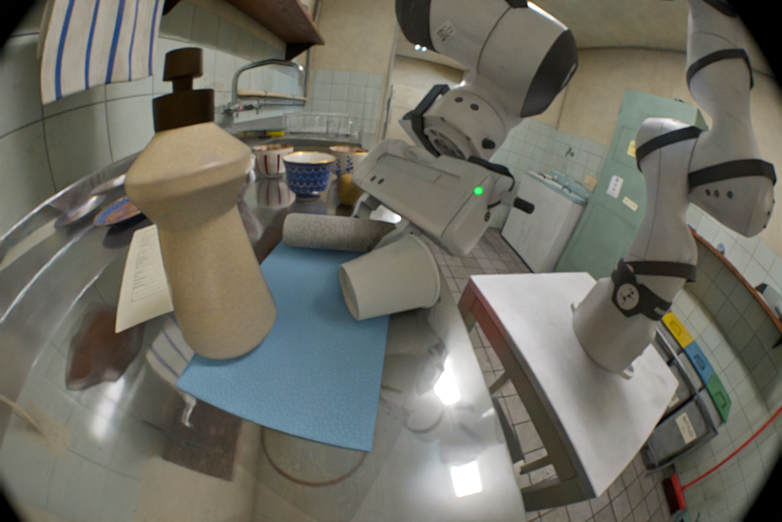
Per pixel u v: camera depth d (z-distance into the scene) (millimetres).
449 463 108
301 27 724
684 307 737
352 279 159
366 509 84
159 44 238
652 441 555
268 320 145
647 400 200
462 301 429
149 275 181
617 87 1037
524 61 121
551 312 354
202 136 74
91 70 82
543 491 185
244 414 111
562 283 438
